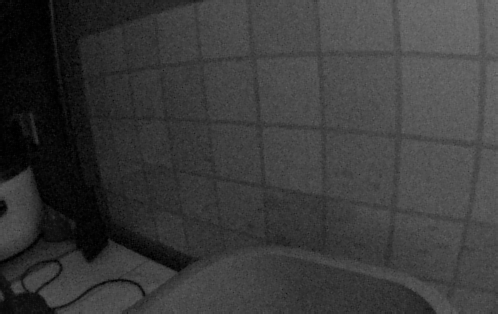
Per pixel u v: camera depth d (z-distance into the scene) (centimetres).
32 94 74.3
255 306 34.7
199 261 33.8
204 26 37.1
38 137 79.0
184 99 42.6
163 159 48.8
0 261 54.0
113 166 58.2
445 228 28.0
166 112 45.3
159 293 29.2
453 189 26.6
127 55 46.8
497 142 23.0
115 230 66.0
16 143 94.4
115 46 47.9
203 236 49.0
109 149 57.3
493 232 25.1
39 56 66.2
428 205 28.5
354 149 31.4
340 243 35.6
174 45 40.7
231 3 34.0
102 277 51.8
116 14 45.7
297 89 33.0
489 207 24.8
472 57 22.3
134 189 56.2
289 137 35.3
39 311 18.8
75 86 58.9
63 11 54.8
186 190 47.9
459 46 22.7
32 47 67.6
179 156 46.5
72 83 59.3
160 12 40.3
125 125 52.1
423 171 27.9
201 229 48.7
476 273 26.9
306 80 32.1
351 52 28.5
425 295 24.5
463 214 26.5
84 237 55.3
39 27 62.8
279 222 39.7
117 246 61.3
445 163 26.4
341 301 30.5
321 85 31.4
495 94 22.0
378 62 27.4
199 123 42.3
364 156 31.0
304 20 30.1
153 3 40.6
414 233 30.1
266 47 33.4
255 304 34.6
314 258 32.3
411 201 29.4
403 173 29.2
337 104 31.0
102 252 59.4
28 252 60.0
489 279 26.2
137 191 55.9
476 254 26.6
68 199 77.4
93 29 50.3
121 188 58.9
